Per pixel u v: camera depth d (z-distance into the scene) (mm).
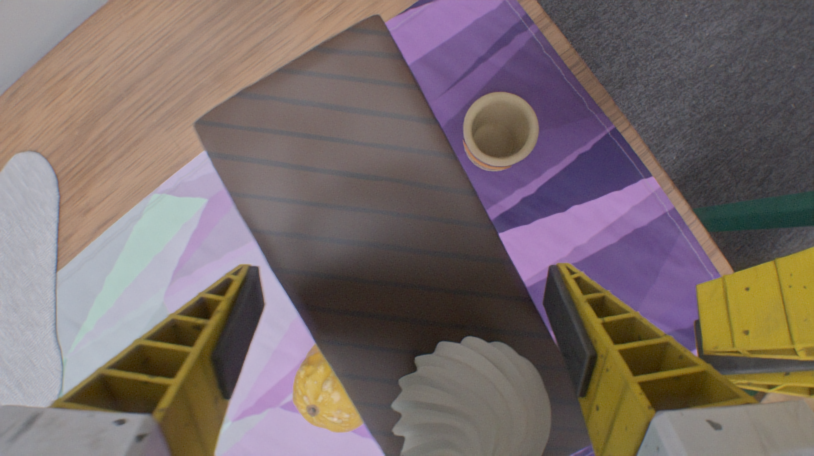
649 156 392
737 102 1142
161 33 406
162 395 82
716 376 82
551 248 391
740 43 1145
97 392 81
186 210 401
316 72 114
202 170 401
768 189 1134
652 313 388
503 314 121
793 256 82
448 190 117
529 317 121
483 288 120
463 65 397
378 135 116
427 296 120
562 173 393
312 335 121
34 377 398
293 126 115
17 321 400
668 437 67
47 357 398
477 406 103
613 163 392
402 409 112
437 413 104
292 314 396
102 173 404
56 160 406
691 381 85
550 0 1160
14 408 67
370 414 123
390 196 117
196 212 400
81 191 405
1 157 408
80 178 405
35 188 403
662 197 390
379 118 115
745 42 1144
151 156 403
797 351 78
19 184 403
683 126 1144
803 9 1142
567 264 122
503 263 119
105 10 408
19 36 393
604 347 92
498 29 397
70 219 404
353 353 121
